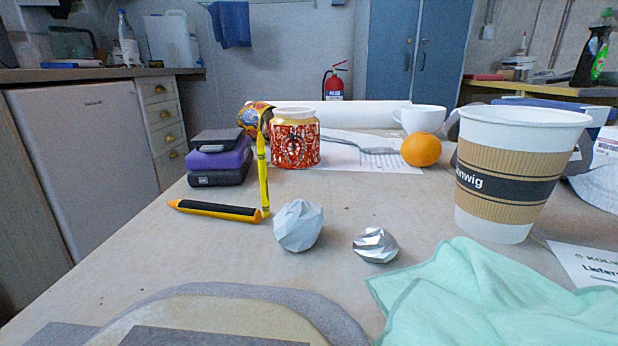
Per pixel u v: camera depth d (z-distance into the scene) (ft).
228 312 0.417
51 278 3.138
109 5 5.972
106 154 3.582
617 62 6.712
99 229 3.459
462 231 0.848
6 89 2.495
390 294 0.611
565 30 6.481
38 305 0.600
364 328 0.538
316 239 0.786
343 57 6.794
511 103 2.015
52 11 3.892
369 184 1.192
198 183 1.155
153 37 5.897
